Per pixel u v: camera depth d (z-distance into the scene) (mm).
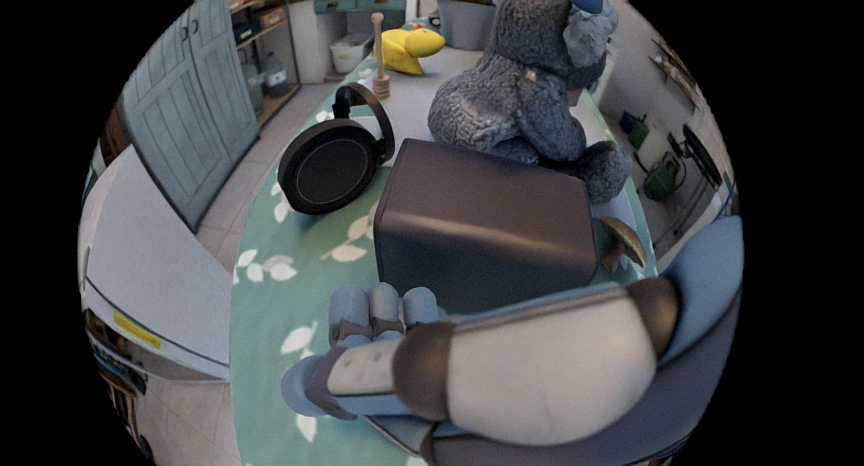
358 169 196
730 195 241
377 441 137
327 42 1792
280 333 166
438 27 489
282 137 1633
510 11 126
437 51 289
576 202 123
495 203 119
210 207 1344
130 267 415
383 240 121
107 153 579
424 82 320
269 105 1778
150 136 706
